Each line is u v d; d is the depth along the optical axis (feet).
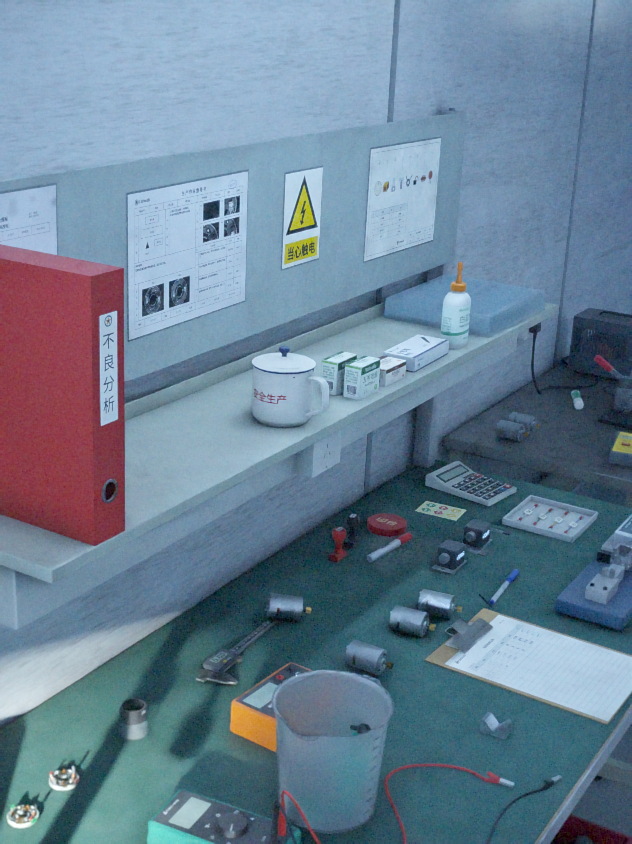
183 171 6.006
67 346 4.518
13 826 5.265
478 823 5.427
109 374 4.574
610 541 7.808
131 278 5.832
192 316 6.320
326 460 6.495
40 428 4.703
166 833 5.118
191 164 6.049
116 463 4.724
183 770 5.697
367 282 7.878
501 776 5.760
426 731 6.084
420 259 8.470
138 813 5.388
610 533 8.412
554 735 6.097
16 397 4.728
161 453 5.659
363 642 6.614
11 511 4.912
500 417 10.380
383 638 6.931
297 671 6.230
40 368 4.620
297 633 6.942
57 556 4.622
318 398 6.499
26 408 4.715
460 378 8.085
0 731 5.919
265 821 5.188
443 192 8.560
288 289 7.073
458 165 8.677
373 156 7.593
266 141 6.566
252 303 6.781
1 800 5.426
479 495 8.812
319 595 7.382
